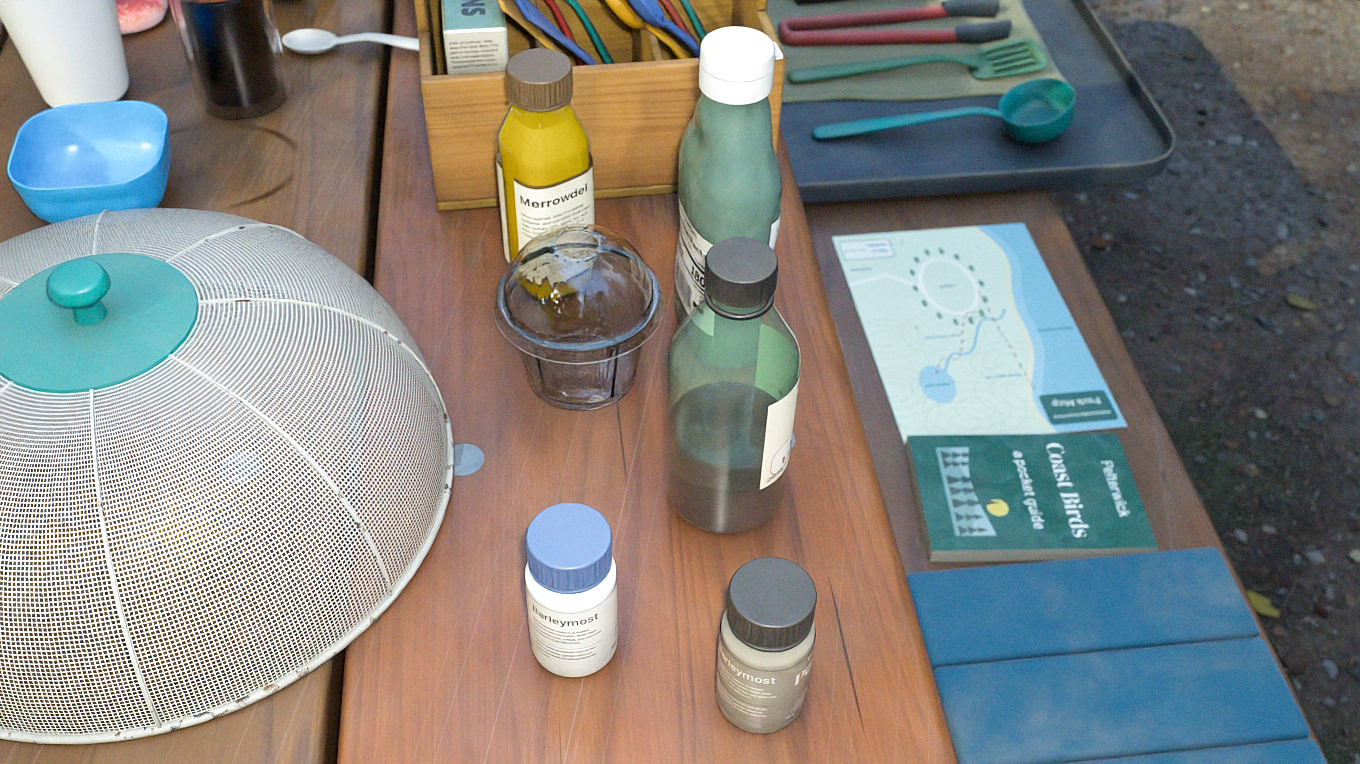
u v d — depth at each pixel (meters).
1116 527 1.126
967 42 1.652
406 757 0.641
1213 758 0.975
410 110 1.017
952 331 1.313
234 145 0.981
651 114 0.900
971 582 1.081
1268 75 2.749
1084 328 1.322
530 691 0.667
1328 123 2.630
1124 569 1.093
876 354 1.288
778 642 0.597
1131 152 1.505
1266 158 2.545
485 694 0.665
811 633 0.618
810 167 1.473
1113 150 1.507
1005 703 1.004
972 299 1.347
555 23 0.998
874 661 0.684
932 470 1.166
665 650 0.686
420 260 0.895
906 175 1.466
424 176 0.960
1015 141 1.515
